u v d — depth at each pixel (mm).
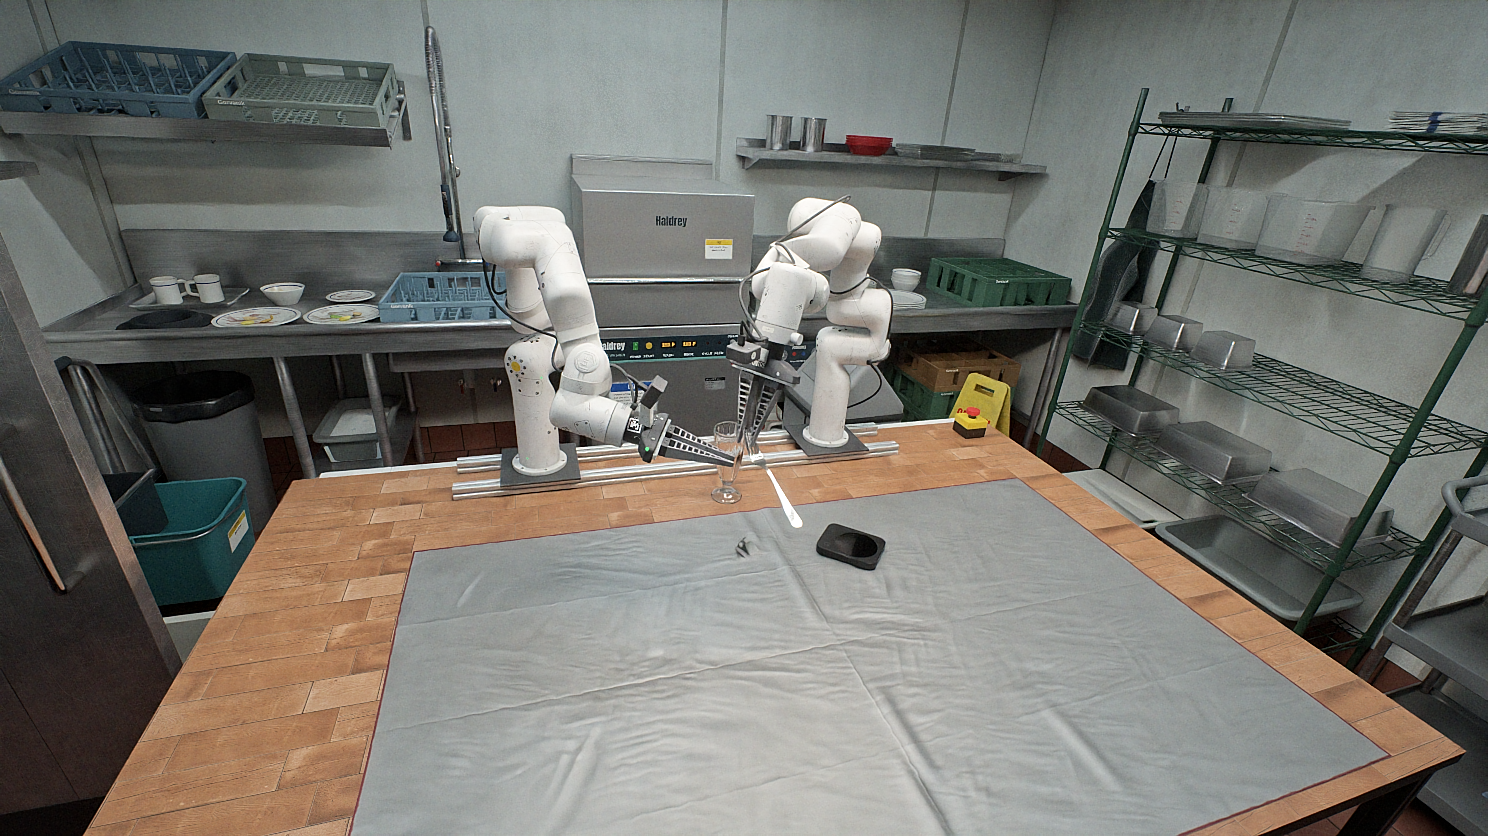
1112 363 2982
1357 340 2106
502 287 2843
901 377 3462
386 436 2455
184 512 2247
